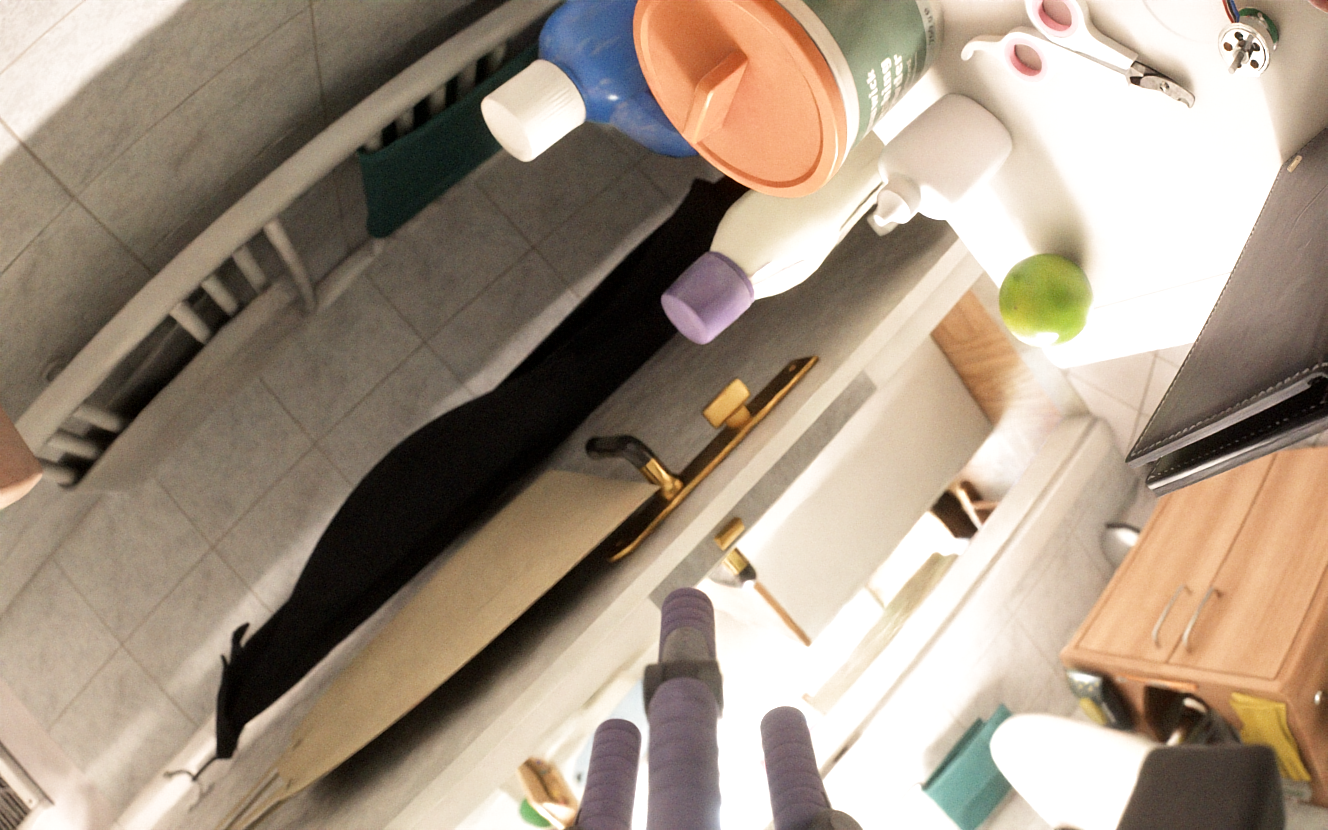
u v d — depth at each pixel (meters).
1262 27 0.247
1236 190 0.328
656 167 1.544
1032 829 1.562
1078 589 1.784
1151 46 0.312
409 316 1.386
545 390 1.078
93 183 0.541
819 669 3.859
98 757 1.142
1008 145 0.415
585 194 1.498
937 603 1.743
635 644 0.578
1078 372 1.793
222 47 0.548
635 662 4.626
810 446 0.629
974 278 0.691
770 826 1.524
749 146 0.418
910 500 2.114
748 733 3.729
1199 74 0.302
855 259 0.867
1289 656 0.986
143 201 0.638
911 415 2.116
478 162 1.103
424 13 0.788
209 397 0.915
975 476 2.479
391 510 1.047
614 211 1.512
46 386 0.729
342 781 0.639
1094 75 0.341
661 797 0.138
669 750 0.149
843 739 1.586
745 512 0.609
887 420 2.088
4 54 0.339
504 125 0.524
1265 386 0.181
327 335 1.341
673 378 1.023
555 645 0.568
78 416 0.680
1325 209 0.210
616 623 0.560
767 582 1.961
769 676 3.668
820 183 0.397
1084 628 1.438
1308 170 0.250
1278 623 1.052
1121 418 1.778
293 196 0.741
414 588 1.112
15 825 1.063
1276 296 0.208
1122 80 0.331
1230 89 0.294
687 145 0.551
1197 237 0.368
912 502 2.117
